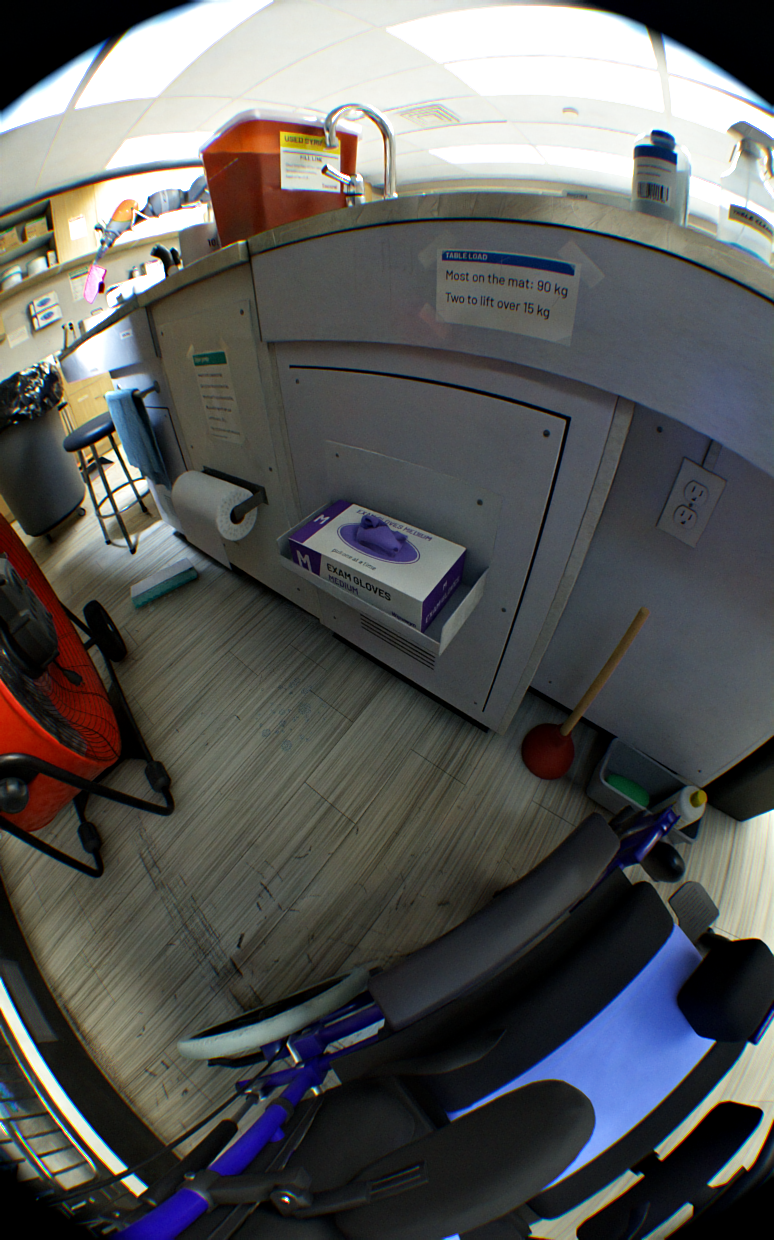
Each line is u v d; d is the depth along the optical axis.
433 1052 0.226
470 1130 0.089
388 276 0.301
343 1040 0.466
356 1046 0.259
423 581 0.468
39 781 0.396
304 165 0.288
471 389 0.360
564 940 0.307
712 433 0.219
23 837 0.367
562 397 0.306
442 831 0.732
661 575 0.480
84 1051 0.323
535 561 0.460
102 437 1.030
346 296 0.344
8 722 0.329
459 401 0.375
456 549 0.507
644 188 0.157
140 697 0.938
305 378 0.477
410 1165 0.071
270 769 0.821
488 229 0.214
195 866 0.671
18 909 0.505
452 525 0.500
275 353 0.479
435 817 0.751
